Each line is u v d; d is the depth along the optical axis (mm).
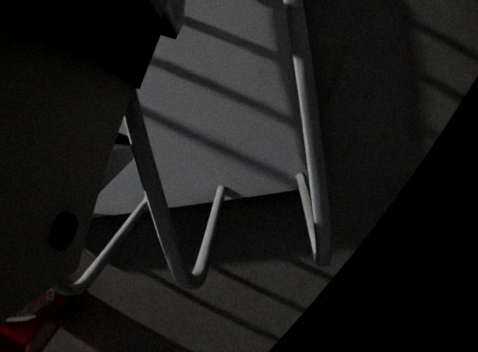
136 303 317
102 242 300
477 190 1201
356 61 244
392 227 1264
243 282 302
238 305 310
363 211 277
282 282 300
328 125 259
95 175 59
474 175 1185
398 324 1396
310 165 113
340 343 987
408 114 252
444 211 1234
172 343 330
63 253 55
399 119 254
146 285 310
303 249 289
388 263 1310
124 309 321
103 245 301
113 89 54
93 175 58
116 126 61
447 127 254
